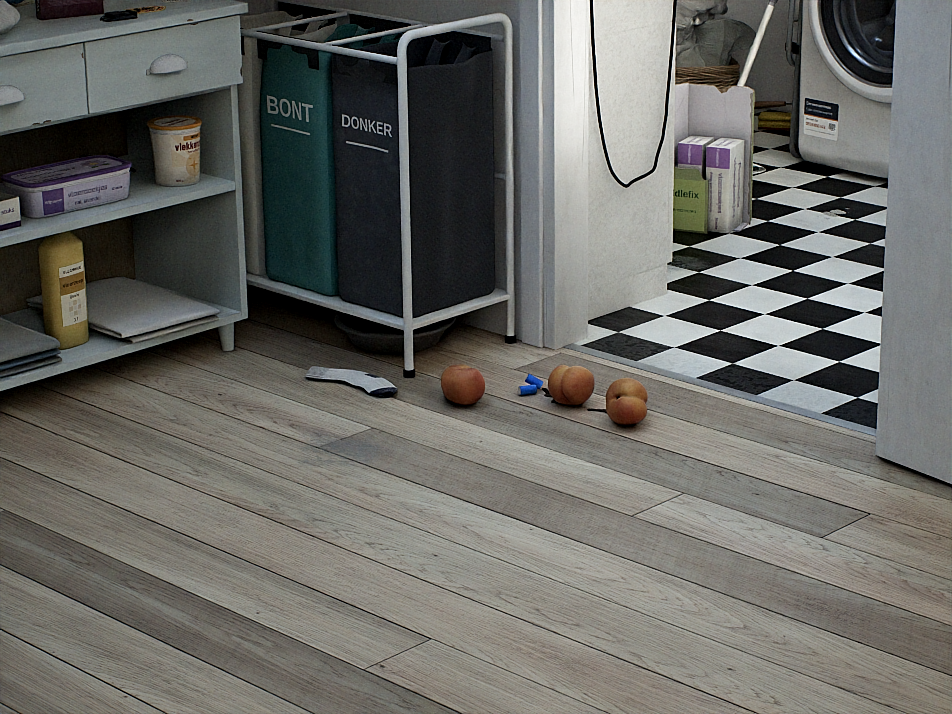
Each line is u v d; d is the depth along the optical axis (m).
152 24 4.451
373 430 4.388
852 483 4.100
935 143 3.934
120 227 5.000
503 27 4.668
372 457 4.252
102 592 3.697
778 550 3.821
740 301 5.142
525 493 4.075
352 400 4.551
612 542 3.862
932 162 3.948
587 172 4.797
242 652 3.482
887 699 3.309
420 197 4.624
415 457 4.250
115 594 3.689
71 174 4.517
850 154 6.146
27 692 3.365
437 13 4.841
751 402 4.511
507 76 4.696
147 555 3.837
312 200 4.794
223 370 4.736
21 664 3.453
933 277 4.000
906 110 3.972
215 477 4.167
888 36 6.084
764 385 4.604
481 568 3.767
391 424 4.418
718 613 3.592
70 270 4.561
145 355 4.835
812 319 5.010
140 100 4.485
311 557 3.819
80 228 4.923
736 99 5.669
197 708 3.310
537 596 3.660
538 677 3.391
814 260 5.443
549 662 3.437
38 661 3.462
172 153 4.667
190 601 3.659
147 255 5.010
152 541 3.893
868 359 4.748
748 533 3.891
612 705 3.303
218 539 3.897
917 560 3.775
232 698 3.338
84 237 4.936
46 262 4.537
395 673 3.408
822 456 4.228
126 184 4.594
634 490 4.082
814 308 5.085
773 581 3.704
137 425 4.431
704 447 4.279
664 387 4.601
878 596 3.643
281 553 3.837
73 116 4.378
